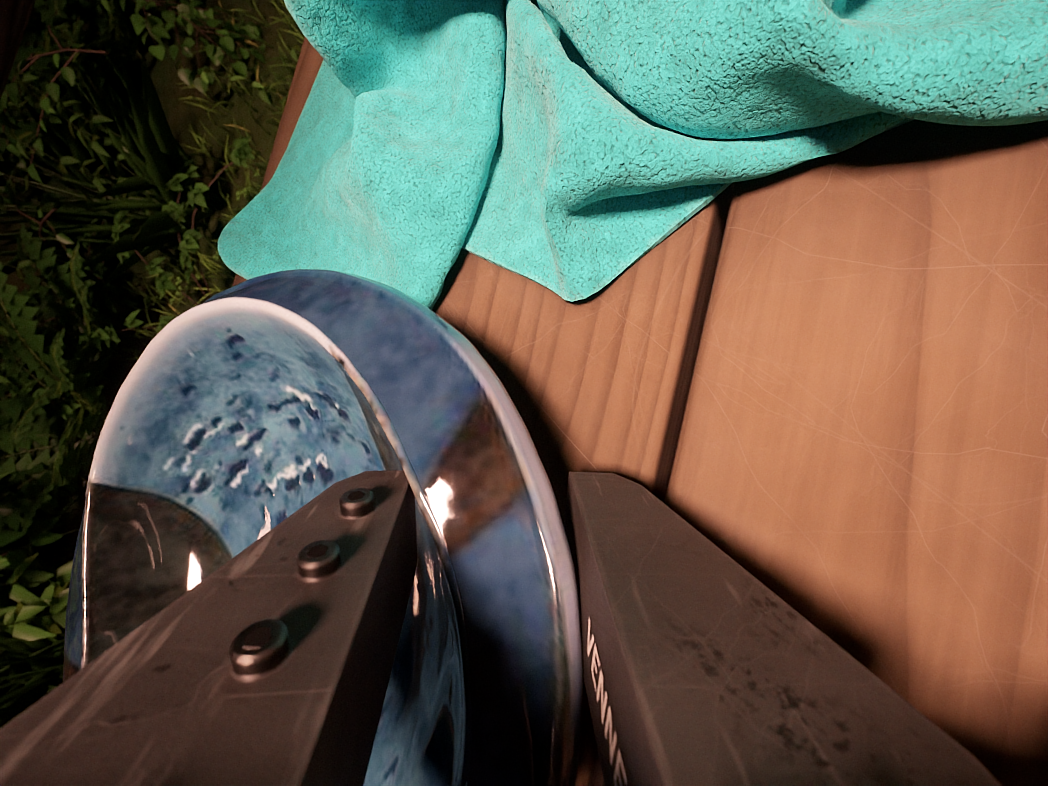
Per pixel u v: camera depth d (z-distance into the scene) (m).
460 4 0.133
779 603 0.064
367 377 0.097
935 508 0.083
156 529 0.144
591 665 0.072
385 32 0.145
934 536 0.082
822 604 0.088
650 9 0.088
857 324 0.093
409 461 0.089
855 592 0.086
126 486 0.141
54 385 1.580
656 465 0.108
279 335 0.119
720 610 0.062
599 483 0.093
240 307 0.118
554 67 0.101
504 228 0.136
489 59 0.132
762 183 0.106
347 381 0.111
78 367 1.517
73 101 1.560
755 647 0.057
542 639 0.076
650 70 0.091
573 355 0.121
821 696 0.051
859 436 0.090
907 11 0.086
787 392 0.097
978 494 0.081
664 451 0.112
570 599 0.078
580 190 0.103
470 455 0.087
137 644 0.054
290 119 0.204
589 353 0.119
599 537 0.076
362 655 0.060
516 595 0.079
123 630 0.134
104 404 1.584
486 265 0.140
